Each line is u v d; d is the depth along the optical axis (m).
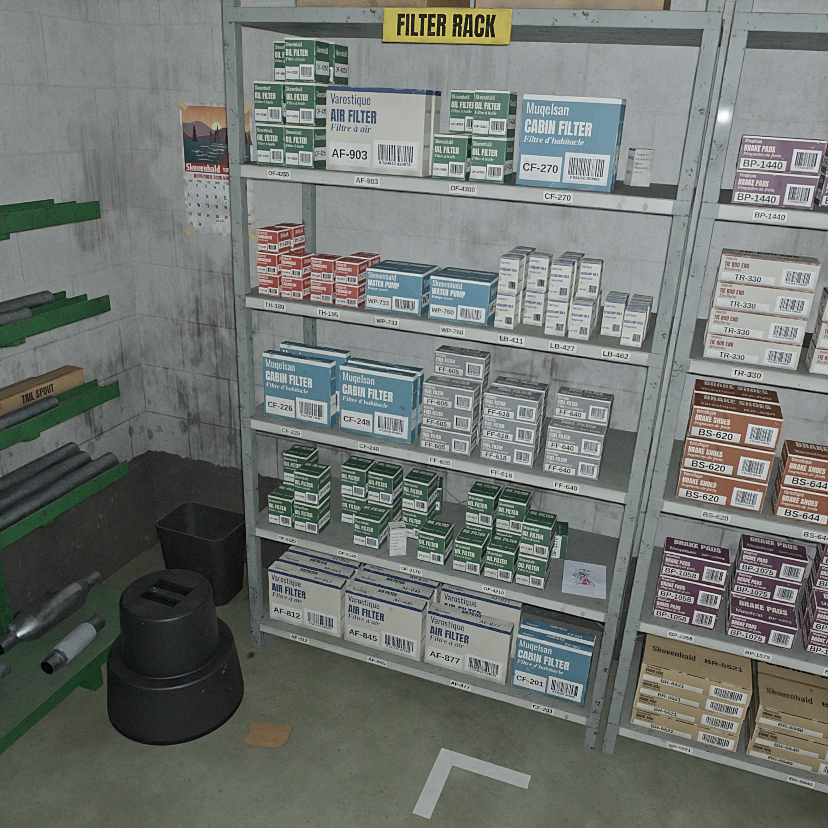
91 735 2.272
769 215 1.648
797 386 1.749
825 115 1.925
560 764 2.257
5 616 2.491
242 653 2.646
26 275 2.393
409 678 2.570
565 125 1.761
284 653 2.657
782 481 1.871
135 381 2.974
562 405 2.089
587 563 2.360
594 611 2.142
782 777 2.117
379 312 2.075
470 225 2.344
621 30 1.679
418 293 2.034
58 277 2.517
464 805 2.108
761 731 2.109
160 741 2.240
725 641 2.036
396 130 1.902
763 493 1.889
